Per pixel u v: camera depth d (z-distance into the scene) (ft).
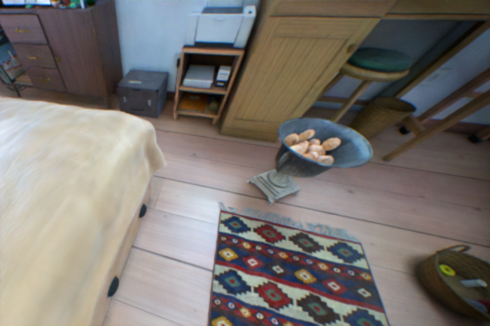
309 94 3.005
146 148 2.105
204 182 3.466
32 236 1.117
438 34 3.262
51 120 1.754
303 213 2.989
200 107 4.433
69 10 3.350
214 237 2.825
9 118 1.895
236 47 3.211
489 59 3.029
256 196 3.226
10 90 6.188
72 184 1.346
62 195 1.301
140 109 4.687
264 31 2.563
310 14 2.314
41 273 1.033
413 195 3.084
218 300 2.322
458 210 2.889
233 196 3.249
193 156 3.892
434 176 3.289
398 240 2.663
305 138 2.524
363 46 3.651
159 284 2.478
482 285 2.151
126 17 4.057
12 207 1.239
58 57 4.158
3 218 1.193
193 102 4.583
